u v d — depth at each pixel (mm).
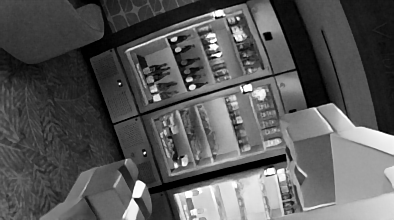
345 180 54
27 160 2122
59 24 1531
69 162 2583
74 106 2840
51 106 2504
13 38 1614
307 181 60
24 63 1977
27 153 2135
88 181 84
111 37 3039
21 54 1761
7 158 1950
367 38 1358
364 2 1264
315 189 61
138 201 88
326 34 1899
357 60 1526
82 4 3554
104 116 3376
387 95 1433
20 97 2168
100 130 3216
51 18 1485
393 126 1482
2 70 2033
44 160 2291
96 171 87
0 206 1825
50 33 1594
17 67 2189
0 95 1981
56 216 75
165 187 3619
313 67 2406
